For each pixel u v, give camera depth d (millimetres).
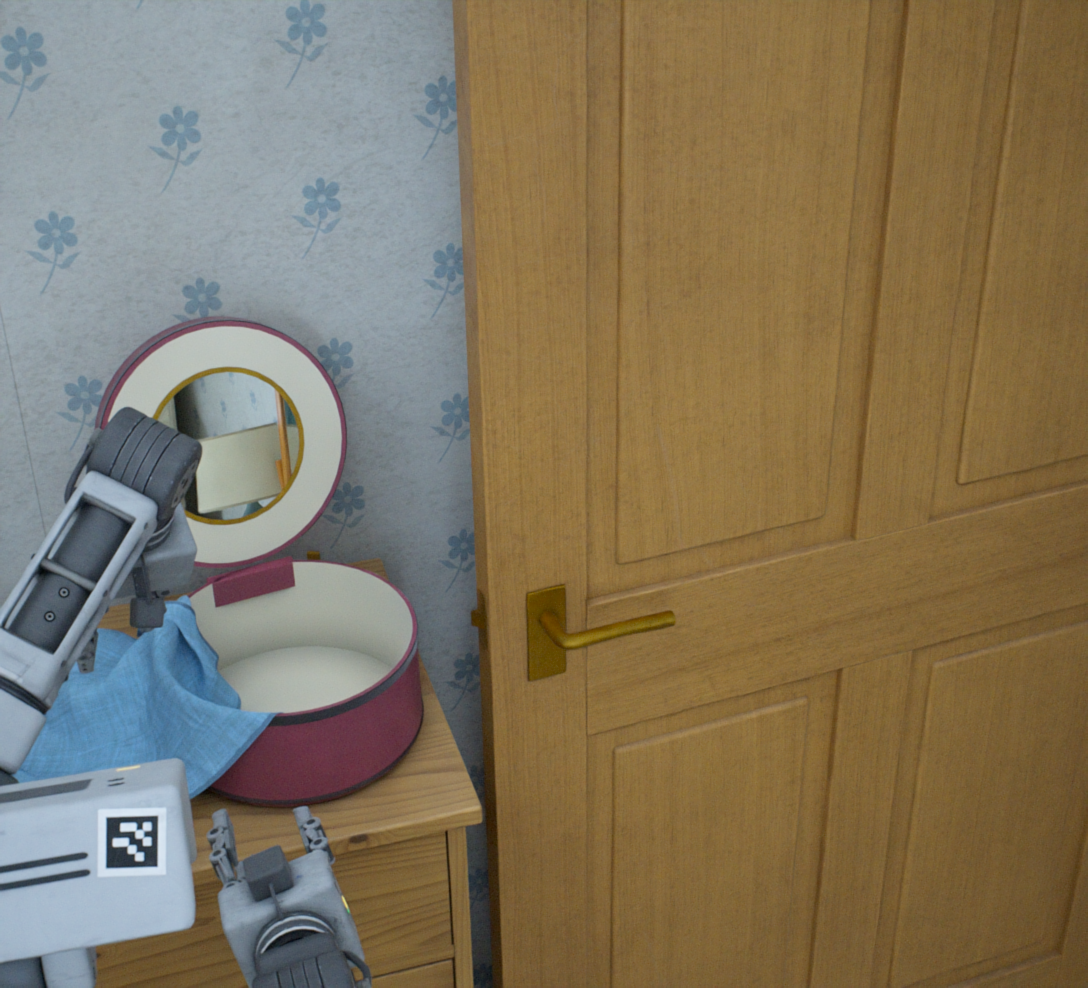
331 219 1758
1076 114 1658
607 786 1893
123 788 821
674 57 1470
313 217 1751
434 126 1740
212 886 1577
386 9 1664
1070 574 1981
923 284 1688
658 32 1453
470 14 1380
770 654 1867
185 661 1696
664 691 1837
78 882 795
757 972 2145
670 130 1504
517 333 1546
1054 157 1674
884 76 1565
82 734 1677
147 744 1647
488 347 1542
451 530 1999
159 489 1319
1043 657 2043
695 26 1463
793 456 1743
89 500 1307
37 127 1623
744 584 1802
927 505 1842
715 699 1871
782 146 1554
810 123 1553
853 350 1712
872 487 1799
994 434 1831
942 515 1870
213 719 1552
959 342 1758
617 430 1652
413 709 1657
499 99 1426
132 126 1649
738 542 1784
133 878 800
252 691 1745
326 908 1311
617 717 1831
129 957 1591
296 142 1705
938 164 1623
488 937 2365
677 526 1734
